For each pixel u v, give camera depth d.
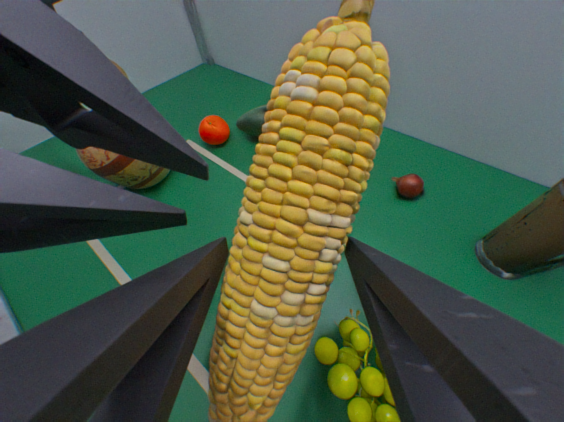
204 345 0.277
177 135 0.085
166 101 0.609
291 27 0.493
